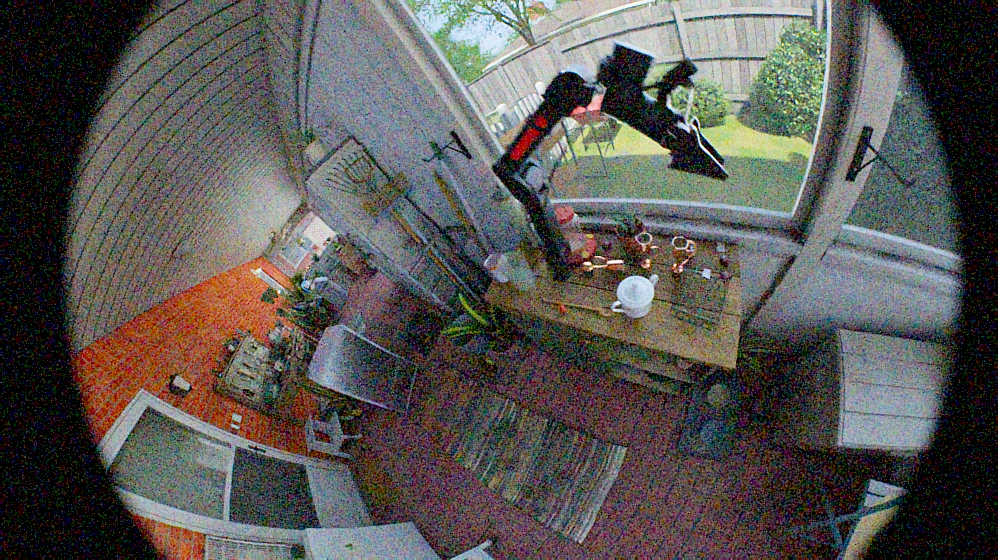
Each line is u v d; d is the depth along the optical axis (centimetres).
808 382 37.2
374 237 135.2
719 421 66.7
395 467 133.2
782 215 35.2
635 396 102.0
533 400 129.1
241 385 112.7
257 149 123.1
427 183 119.6
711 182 48.1
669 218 63.5
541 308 72.2
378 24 38.0
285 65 55.2
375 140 103.5
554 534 69.7
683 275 53.6
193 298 112.3
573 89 23.9
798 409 37.6
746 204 44.4
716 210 50.4
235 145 85.4
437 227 167.3
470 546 76.0
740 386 71.8
